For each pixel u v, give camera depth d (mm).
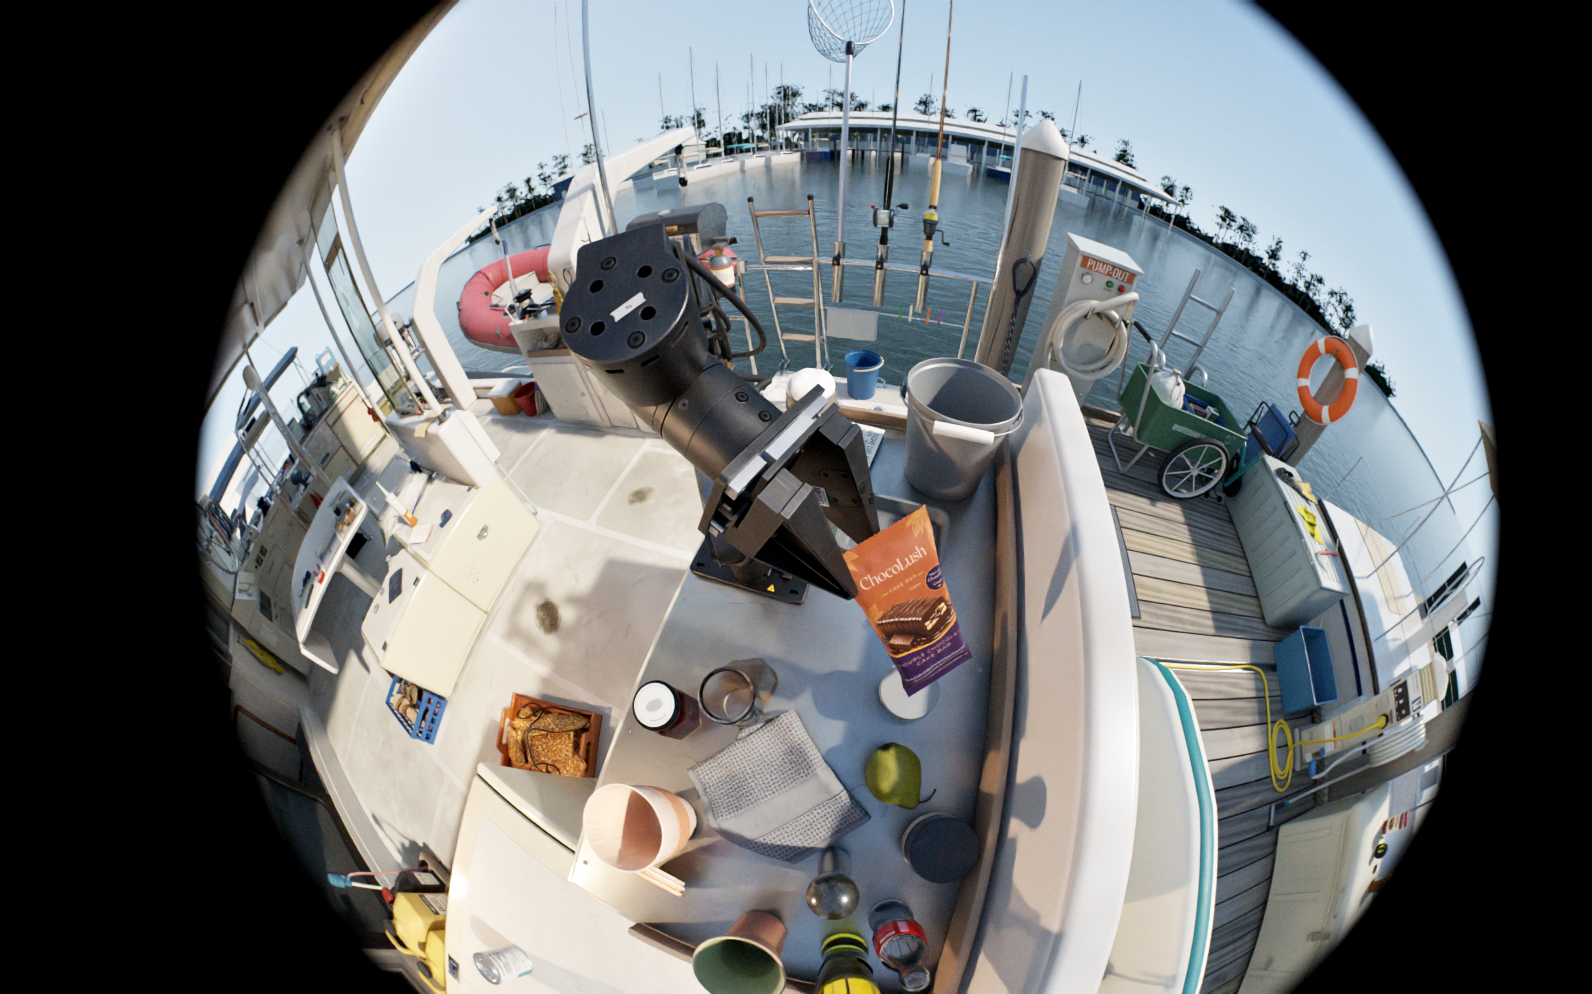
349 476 1750
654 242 129
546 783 593
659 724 349
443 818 658
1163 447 1646
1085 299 1467
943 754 409
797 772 378
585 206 1147
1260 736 922
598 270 123
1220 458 1502
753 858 324
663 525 1656
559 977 198
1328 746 583
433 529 1056
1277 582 1233
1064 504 415
